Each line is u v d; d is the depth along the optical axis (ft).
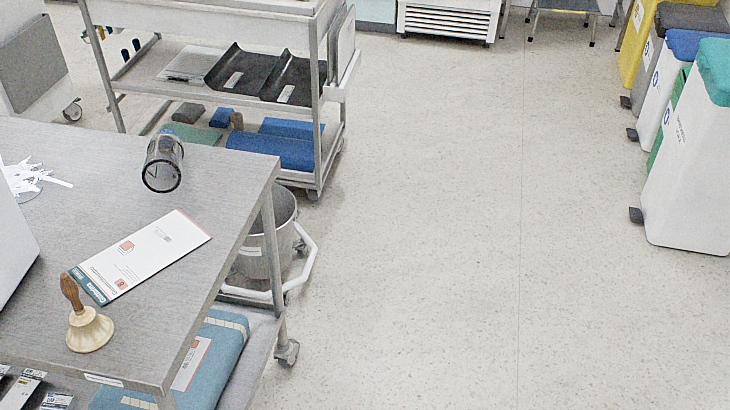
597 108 10.869
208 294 3.759
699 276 7.887
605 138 10.176
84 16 7.288
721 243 7.962
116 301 3.698
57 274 3.851
